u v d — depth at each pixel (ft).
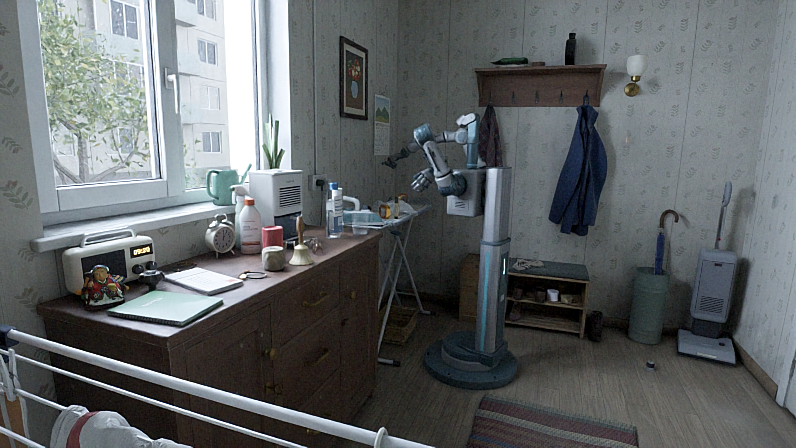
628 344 8.968
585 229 9.478
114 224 3.954
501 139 10.047
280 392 3.988
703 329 8.722
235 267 4.449
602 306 9.888
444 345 7.900
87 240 3.593
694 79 8.521
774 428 6.173
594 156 9.192
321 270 4.821
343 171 8.331
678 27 8.463
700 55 8.414
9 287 3.158
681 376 7.680
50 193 3.676
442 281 11.159
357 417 6.415
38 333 3.377
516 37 9.554
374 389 7.176
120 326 2.969
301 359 4.590
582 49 9.139
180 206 5.148
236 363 3.589
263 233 4.599
